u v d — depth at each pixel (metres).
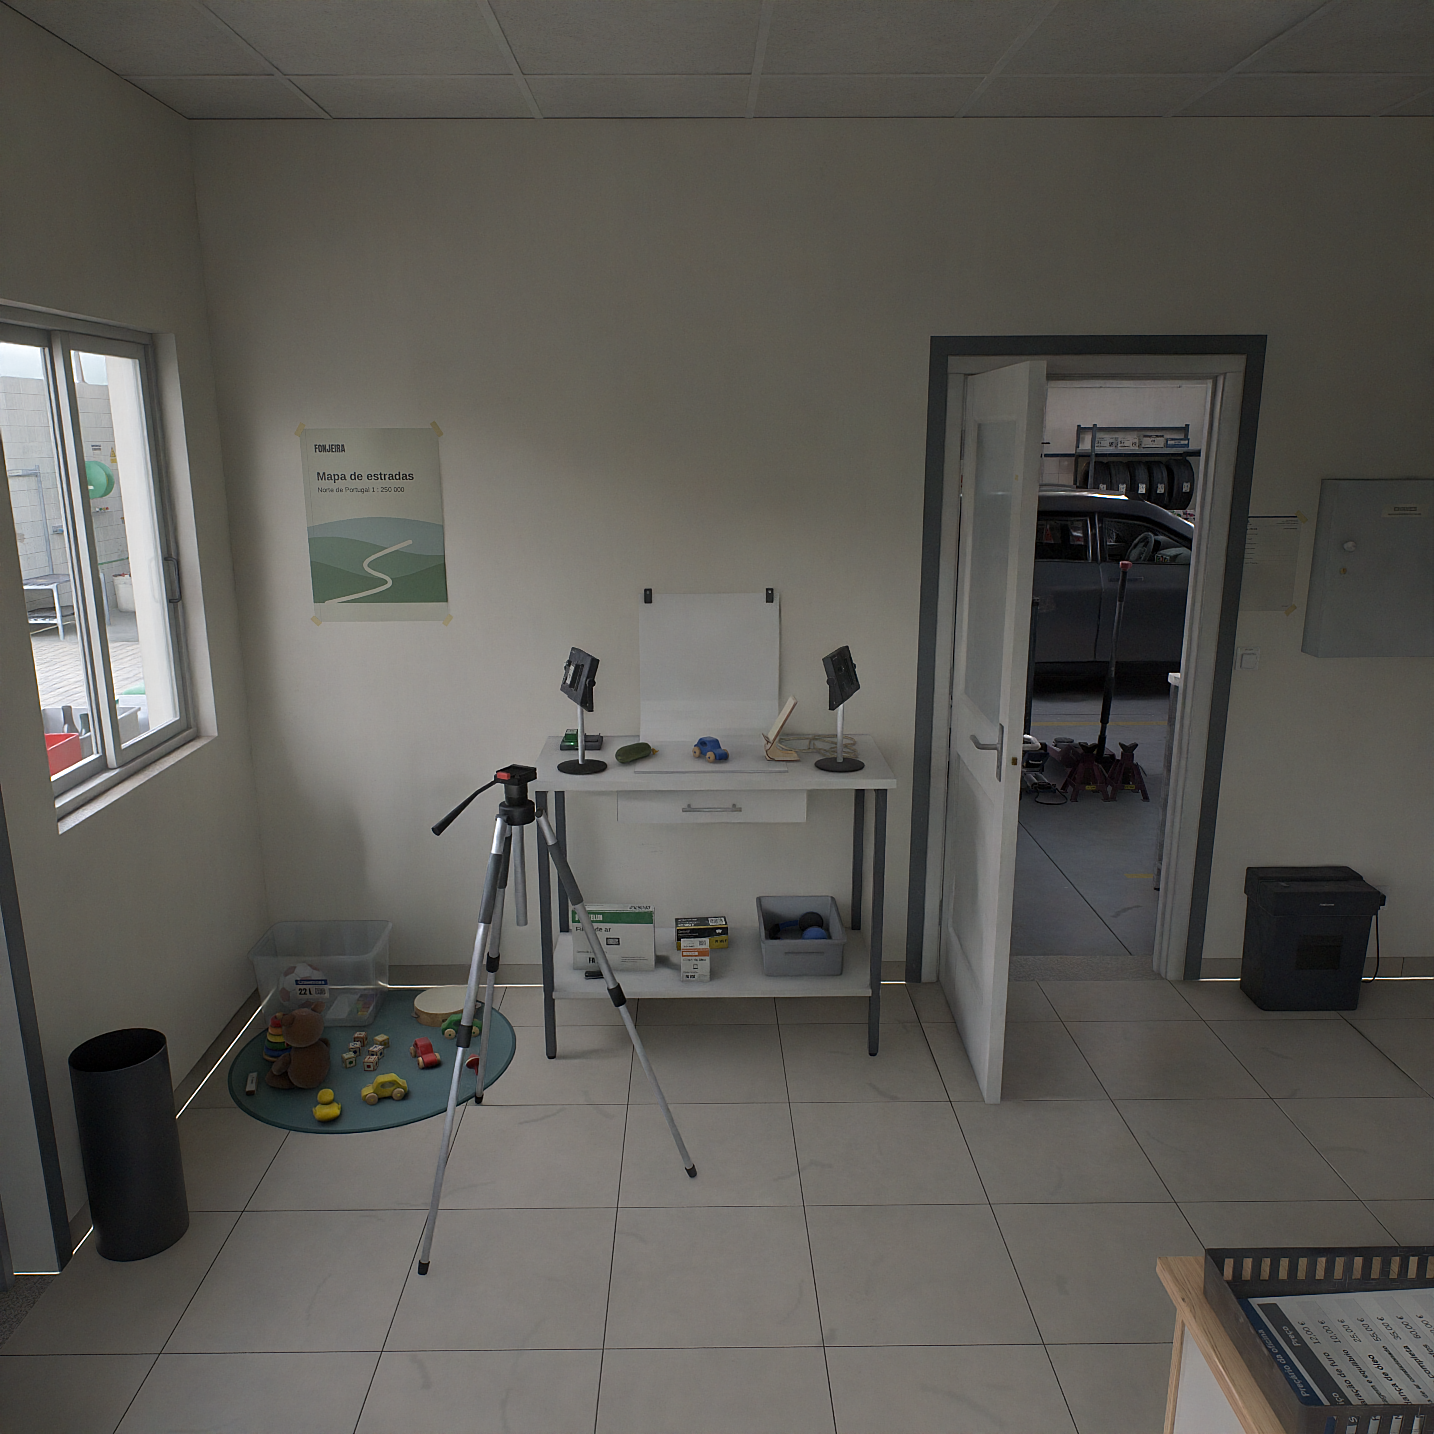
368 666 3.718
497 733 3.775
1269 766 3.826
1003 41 2.716
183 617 3.418
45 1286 2.580
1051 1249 2.682
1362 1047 3.560
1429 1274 1.551
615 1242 2.712
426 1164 3.007
